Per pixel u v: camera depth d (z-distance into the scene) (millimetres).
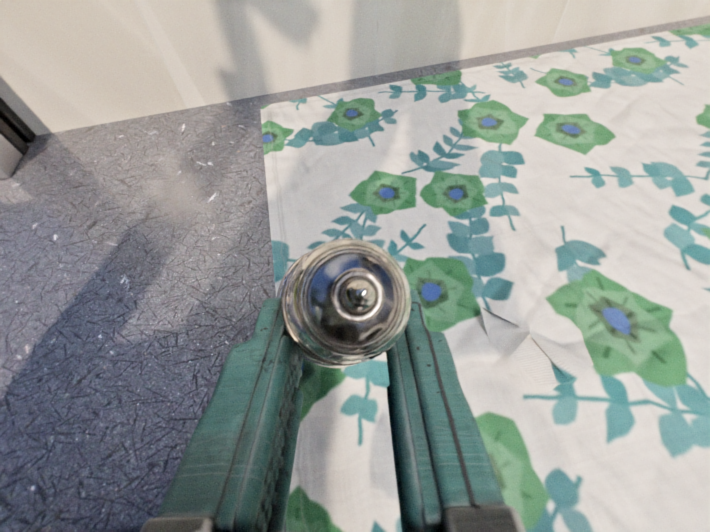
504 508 56
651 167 318
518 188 315
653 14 465
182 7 355
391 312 67
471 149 351
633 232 277
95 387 236
